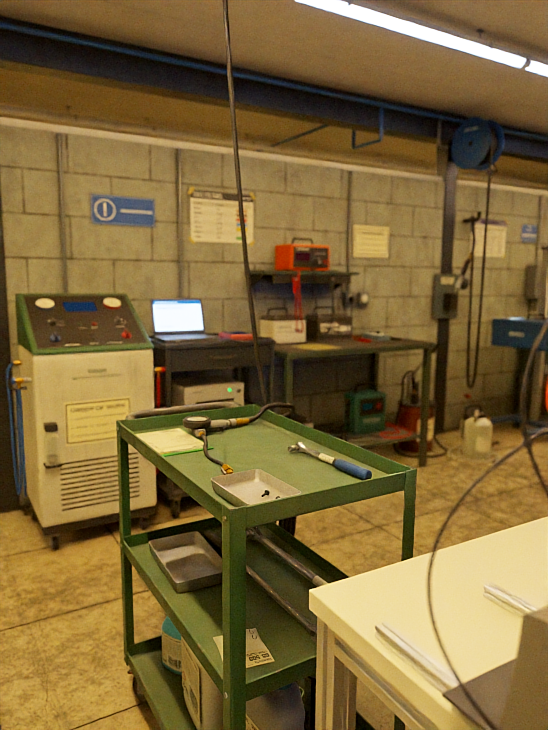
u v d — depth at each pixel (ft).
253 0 8.566
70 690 5.803
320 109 12.360
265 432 5.417
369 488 3.811
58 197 9.986
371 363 14.109
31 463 8.992
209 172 11.334
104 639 6.623
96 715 5.476
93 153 10.185
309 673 3.753
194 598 4.648
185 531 5.763
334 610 2.881
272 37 9.879
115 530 9.465
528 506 10.630
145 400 9.049
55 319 8.864
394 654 2.548
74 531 9.414
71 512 8.684
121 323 9.251
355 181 13.154
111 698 5.699
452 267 15.100
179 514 10.126
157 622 6.958
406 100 13.296
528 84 12.132
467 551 3.519
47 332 8.555
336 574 4.901
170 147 10.874
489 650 2.581
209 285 11.648
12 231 9.689
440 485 11.670
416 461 13.191
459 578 3.200
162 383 11.407
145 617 7.058
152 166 10.747
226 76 11.187
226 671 3.461
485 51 9.554
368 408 12.617
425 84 12.191
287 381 10.644
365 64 11.084
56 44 9.602
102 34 9.821
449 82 12.054
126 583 5.519
